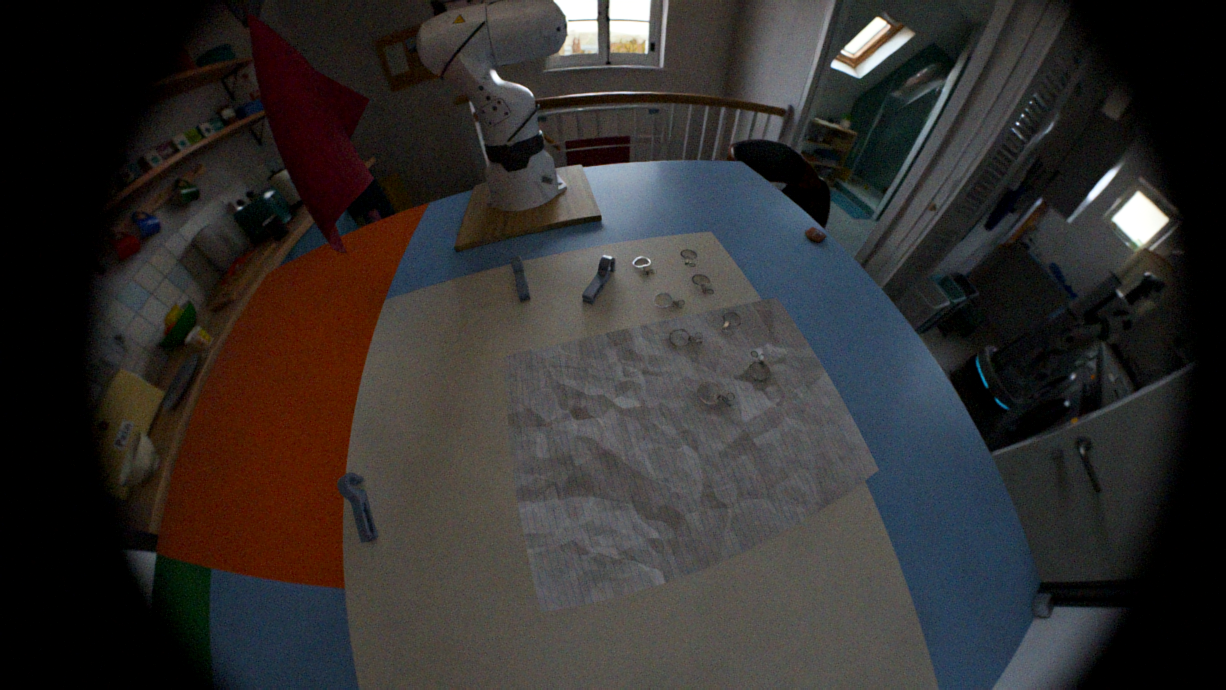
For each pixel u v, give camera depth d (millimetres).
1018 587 128
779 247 492
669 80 1672
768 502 249
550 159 482
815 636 165
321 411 263
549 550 218
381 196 1265
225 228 476
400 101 1202
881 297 437
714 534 232
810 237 515
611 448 279
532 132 410
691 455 277
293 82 90
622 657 164
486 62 279
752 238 501
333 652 106
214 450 177
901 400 315
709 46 1458
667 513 244
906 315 1229
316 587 141
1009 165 390
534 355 337
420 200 1899
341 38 660
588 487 255
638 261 442
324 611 129
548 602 189
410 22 810
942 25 816
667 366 336
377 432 262
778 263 463
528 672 147
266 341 319
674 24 1291
